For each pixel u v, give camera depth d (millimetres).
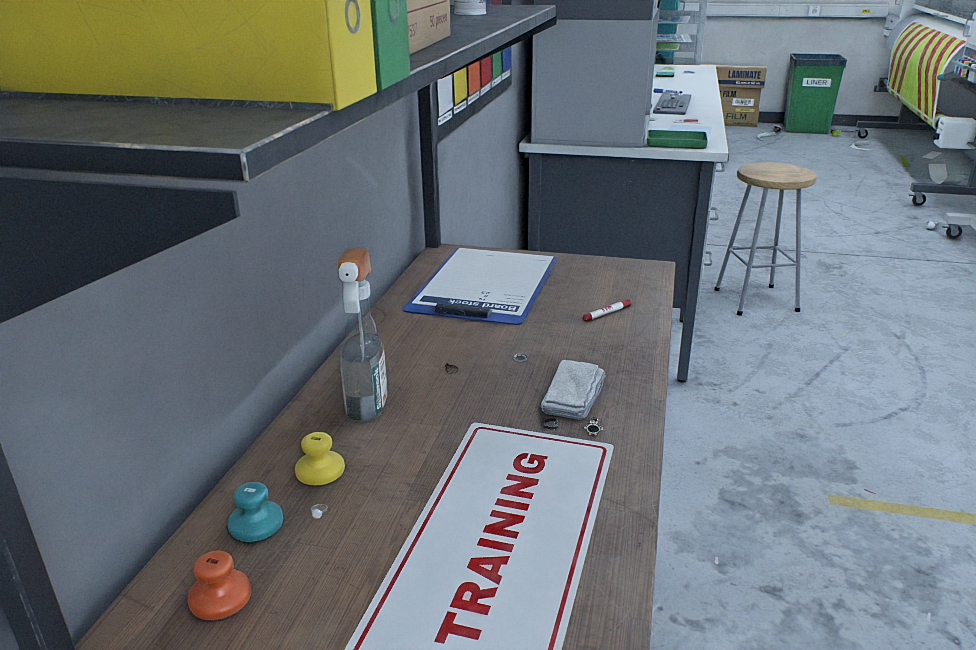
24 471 690
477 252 1660
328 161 1234
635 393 1146
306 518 904
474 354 1259
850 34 6639
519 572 823
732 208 4856
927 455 2524
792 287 3748
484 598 791
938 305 3550
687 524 2237
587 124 2588
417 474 976
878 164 5765
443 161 1848
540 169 2721
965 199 4978
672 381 2961
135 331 818
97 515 789
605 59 2483
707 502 2323
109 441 795
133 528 847
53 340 708
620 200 2720
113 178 763
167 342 873
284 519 902
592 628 755
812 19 6657
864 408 2779
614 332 1325
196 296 919
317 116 530
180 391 907
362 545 862
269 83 546
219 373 984
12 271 500
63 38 568
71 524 754
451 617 769
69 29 564
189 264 900
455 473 977
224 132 483
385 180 1487
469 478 968
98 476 784
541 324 1355
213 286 952
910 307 3533
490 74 2155
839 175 5508
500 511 911
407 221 1636
